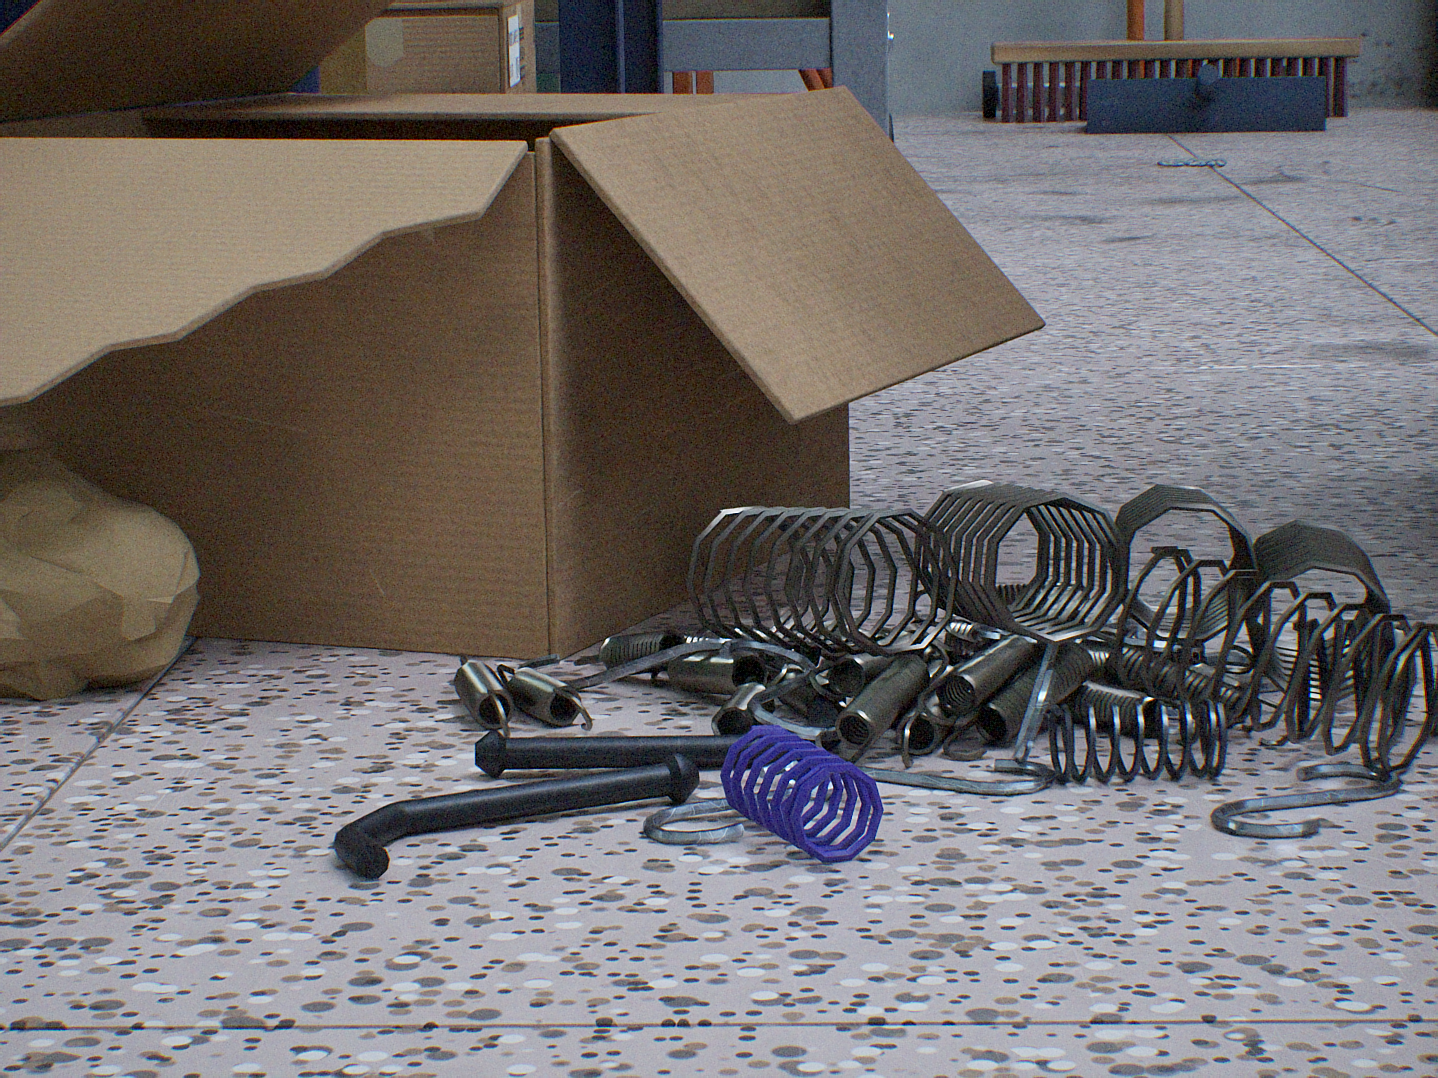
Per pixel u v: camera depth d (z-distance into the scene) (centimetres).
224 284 116.7
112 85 141.0
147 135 146.1
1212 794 103.3
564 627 123.9
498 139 153.8
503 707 114.3
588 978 86.5
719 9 278.0
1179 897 92.6
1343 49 433.1
